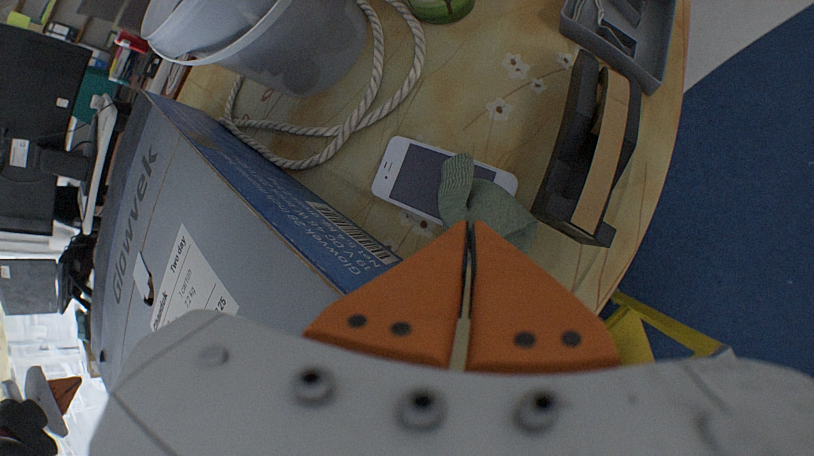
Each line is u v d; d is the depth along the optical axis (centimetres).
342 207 28.0
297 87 31.0
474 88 21.0
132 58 91.6
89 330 95.0
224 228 18.0
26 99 42.2
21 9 97.3
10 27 29.4
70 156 55.6
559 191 14.0
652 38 7.7
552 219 13.3
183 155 23.0
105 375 43.0
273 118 35.9
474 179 19.0
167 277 22.6
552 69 16.4
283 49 24.3
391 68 26.3
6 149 42.5
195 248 20.0
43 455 9.6
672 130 7.8
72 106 54.0
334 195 28.7
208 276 18.6
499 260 6.9
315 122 31.5
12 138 39.7
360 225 26.5
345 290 13.1
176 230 22.2
